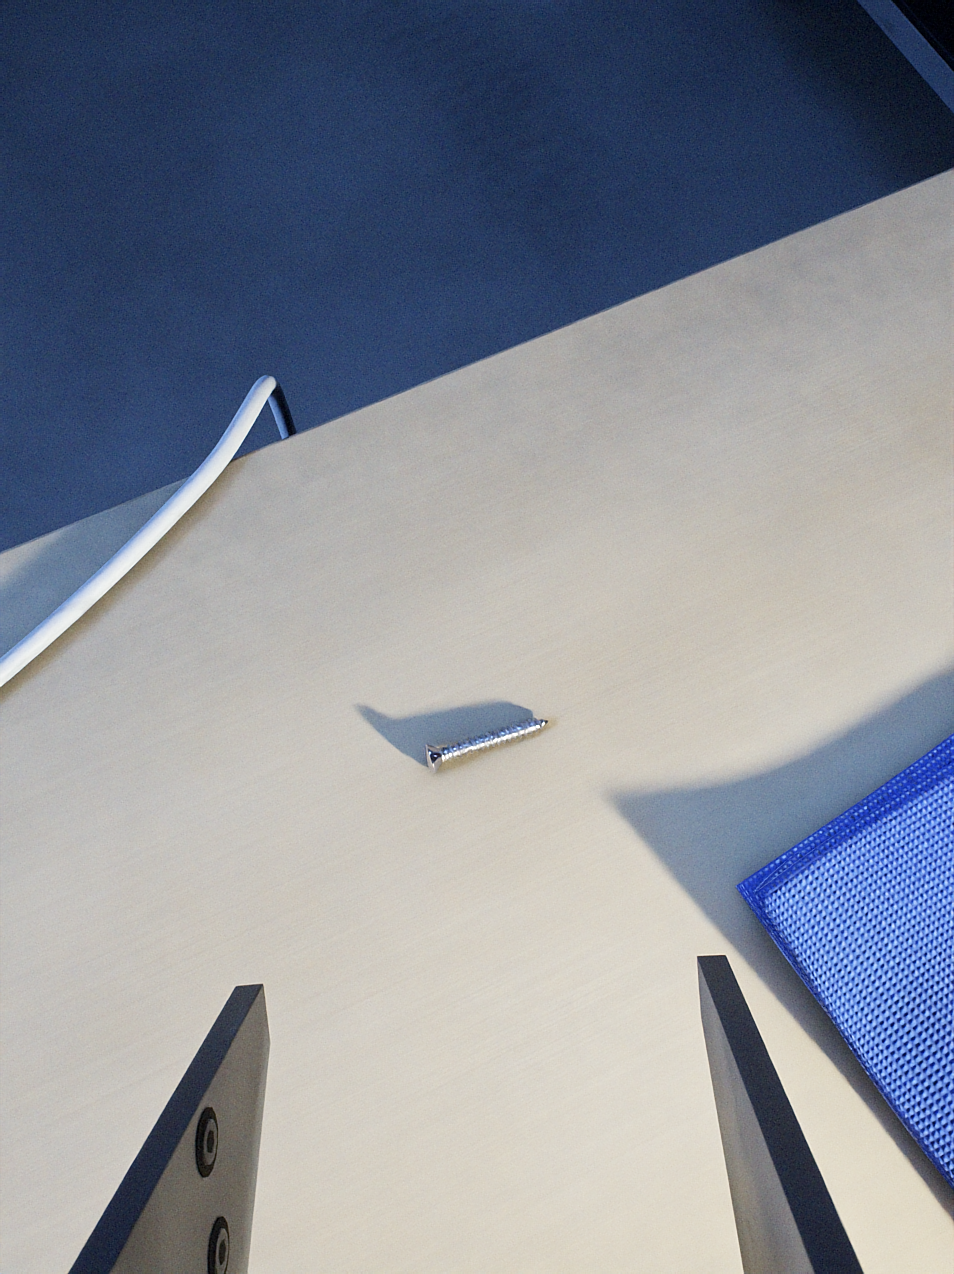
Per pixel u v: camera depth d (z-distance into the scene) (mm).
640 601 273
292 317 1429
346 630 272
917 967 231
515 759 258
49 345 1422
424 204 1498
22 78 1614
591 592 275
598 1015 235
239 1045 154
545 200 1494
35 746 263
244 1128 153
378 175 1521
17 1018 239
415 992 238
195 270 1464
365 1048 234
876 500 282
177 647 272
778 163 1507
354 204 1501
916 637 267
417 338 1410
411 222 1486
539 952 241
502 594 275
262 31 1639
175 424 1369
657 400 296
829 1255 100
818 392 296
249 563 281
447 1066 232
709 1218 220
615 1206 221
